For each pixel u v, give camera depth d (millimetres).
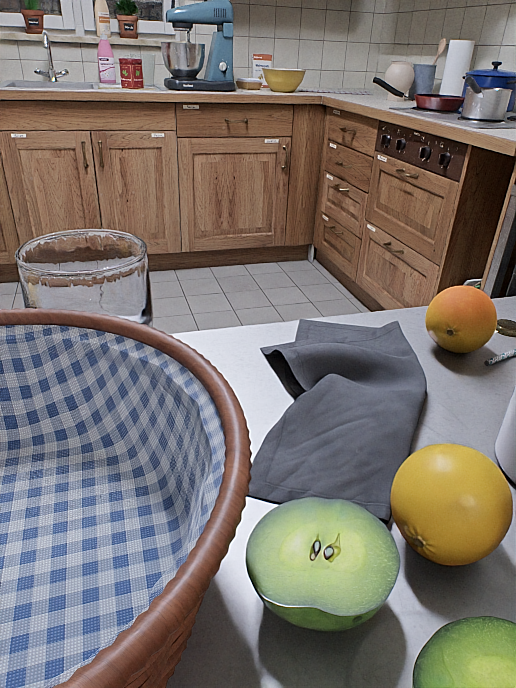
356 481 317
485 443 365
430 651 203
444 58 2552
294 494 311
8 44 2563
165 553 264
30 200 2425
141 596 243
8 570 252
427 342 490
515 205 1454
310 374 411
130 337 304
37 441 329
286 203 2806
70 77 2710
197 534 189
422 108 1965
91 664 138
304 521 260
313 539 250
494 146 1492
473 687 193
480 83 1959
